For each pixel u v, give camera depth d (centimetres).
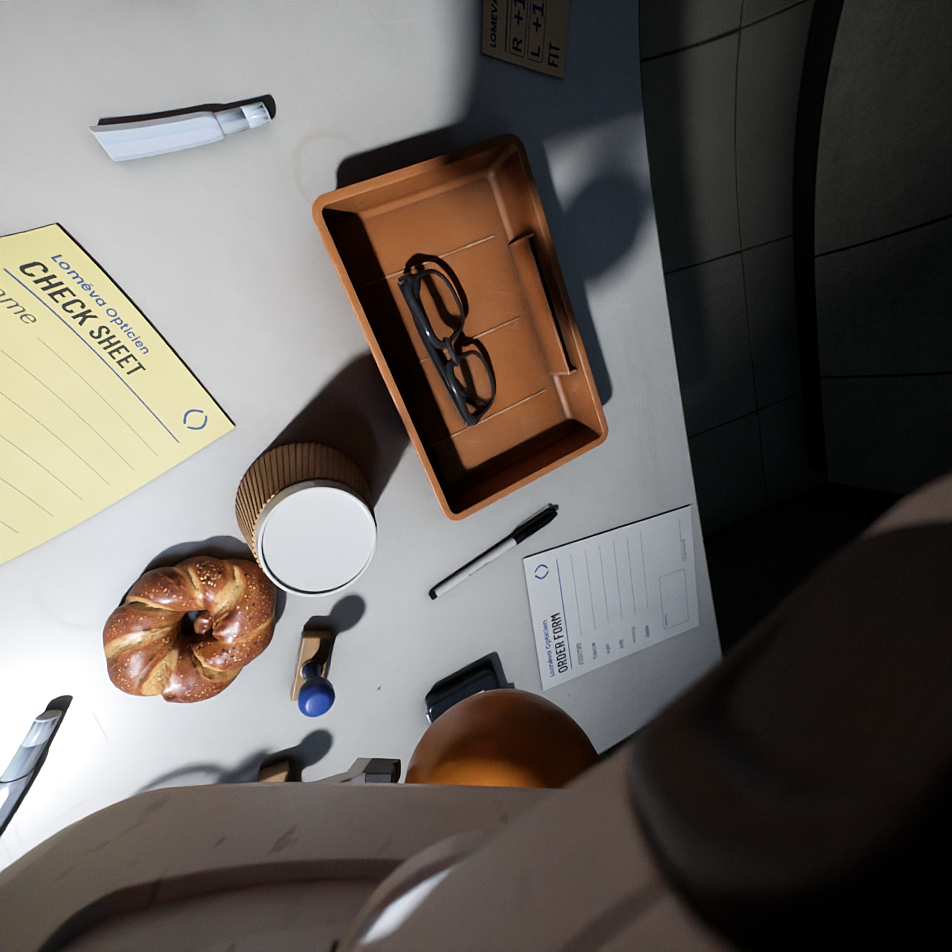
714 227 146.4
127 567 39.9
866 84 132.6
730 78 140.2
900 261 133.0
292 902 9.9
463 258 45.3
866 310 141.0
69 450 37.4
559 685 57.1
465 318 46.2
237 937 9.4
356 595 46.9
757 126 145.9
